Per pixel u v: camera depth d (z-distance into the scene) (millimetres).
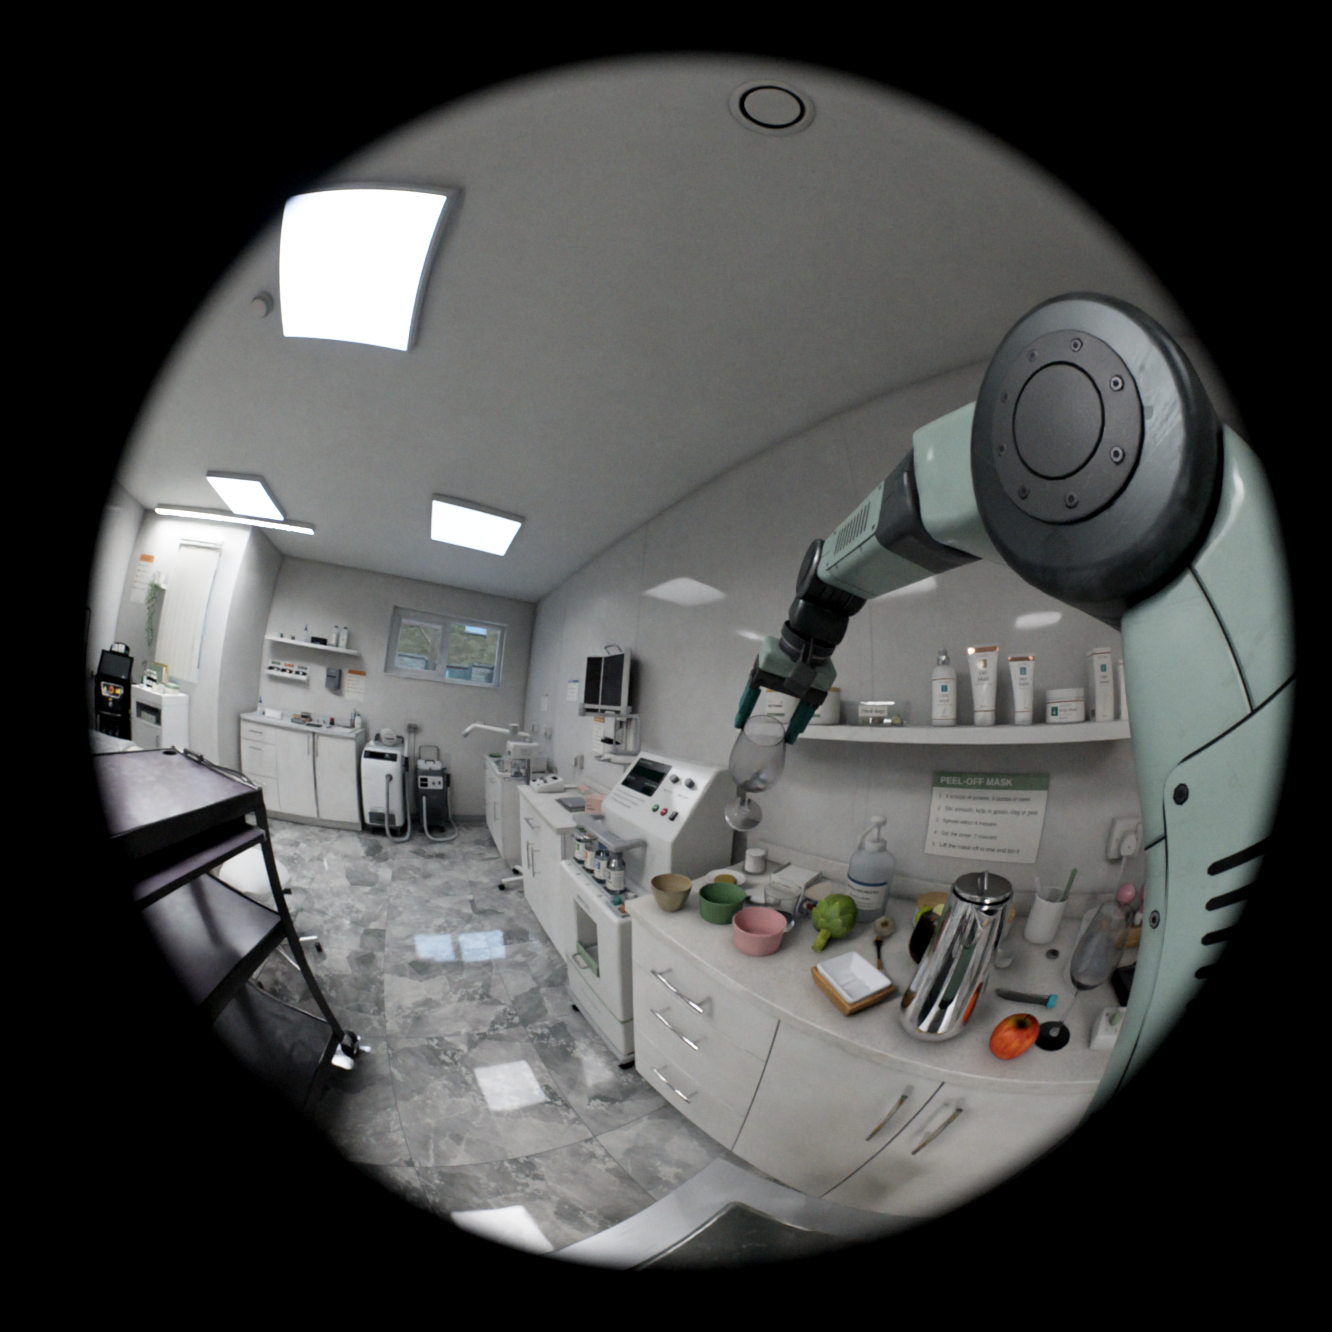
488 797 2667
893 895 665
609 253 440
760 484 1257
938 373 668
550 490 1578
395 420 863
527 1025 765
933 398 703
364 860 1501
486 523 1788
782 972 446
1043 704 494
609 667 1867
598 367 852
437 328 537
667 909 666
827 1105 218
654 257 464
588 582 2464
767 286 538
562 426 1127
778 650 397
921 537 156
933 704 631
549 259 426
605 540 2168
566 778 2348
